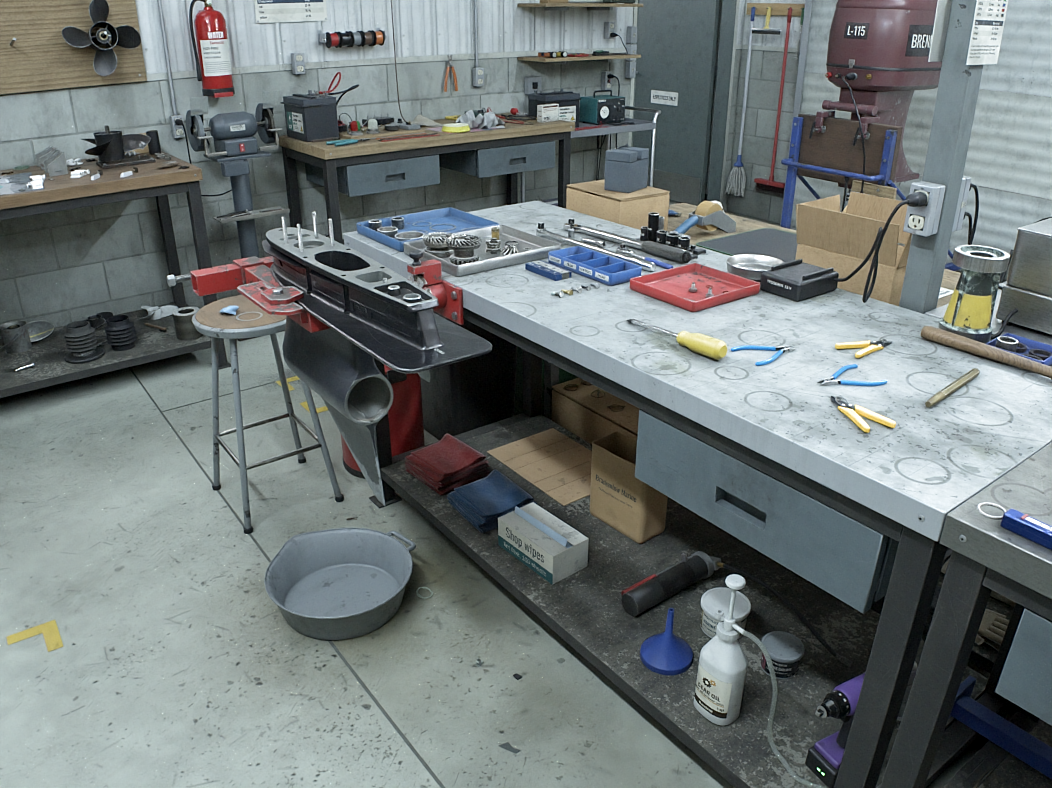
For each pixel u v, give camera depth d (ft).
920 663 3.812
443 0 14.765
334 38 13.523
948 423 4.187
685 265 6.448
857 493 3.797
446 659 6.798
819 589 6.858
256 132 12.694
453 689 6.493
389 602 7.029
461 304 6.269
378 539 7.829
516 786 5.654
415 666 6.724
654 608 6.675
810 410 4.335
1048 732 5.382
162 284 13.569
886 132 12.798
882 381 4.610
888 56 12.636
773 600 6.742
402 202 15.720
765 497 4.393
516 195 16.899
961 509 3.465
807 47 17.968
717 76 19.987
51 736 5.969
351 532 7.882
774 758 5.289
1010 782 5.031
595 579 7.023
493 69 15.860
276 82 13.518
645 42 21.567
